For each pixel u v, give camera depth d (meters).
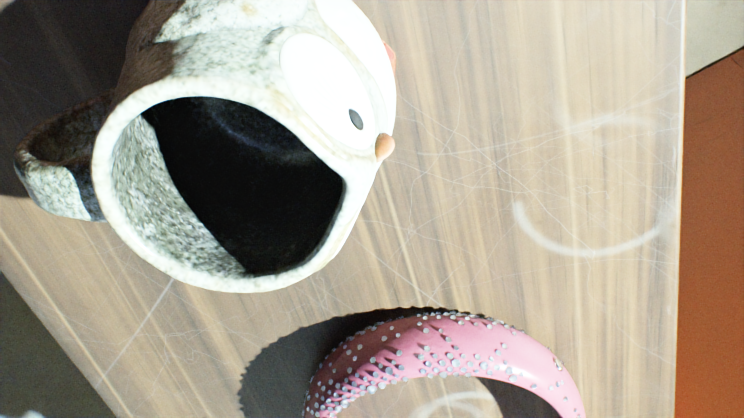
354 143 0.171
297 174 0.258
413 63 0.241
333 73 0.176
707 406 0.797
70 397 0.920
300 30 0.175
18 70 0.254
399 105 0.252
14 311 1.069
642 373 0.337
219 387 0.368
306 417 0.328
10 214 0.299
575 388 0.320
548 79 0.241
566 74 0.240
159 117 0.235
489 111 0.251
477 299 0.312
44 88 0.258
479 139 0.259
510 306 0.314
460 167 0.267
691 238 1.002
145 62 0.170
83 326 0.344
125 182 0.187
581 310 0.312
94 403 0.911
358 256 0.301
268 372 0.357
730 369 0.813
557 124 0.252
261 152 0.260
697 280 0.940
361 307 0.321
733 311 0.868
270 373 0.357
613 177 0.265
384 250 0.298
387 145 0.183
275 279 0.190
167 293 0.324
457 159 0.265
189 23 0.171
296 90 0.159
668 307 0.307
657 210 0.274
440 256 0.297
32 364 0.973
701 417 0.792
